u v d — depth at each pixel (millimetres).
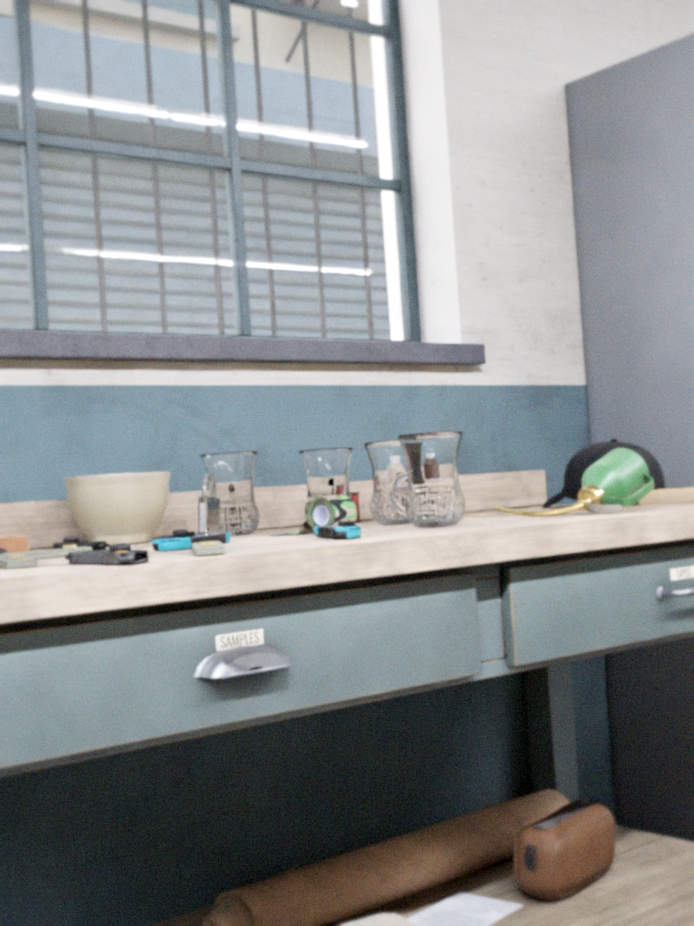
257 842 2180
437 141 2583
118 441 2058
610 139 2693
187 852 2093
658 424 2622
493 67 2656
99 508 1838
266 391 2246
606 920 1887
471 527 1646
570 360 2753
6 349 1916
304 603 1394
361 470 2371
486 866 2161
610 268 2707
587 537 1643
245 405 2217
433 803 2434
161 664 1279
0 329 2070
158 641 1279
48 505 1950
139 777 2046
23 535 1922
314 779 2262
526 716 2605
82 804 1982
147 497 1856
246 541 1677
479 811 2217
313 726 2268
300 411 2290
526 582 1613
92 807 1992
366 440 2383
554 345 2723
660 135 2589
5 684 1176
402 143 2645
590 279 2753
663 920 1871
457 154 2575
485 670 1585
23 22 2129
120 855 2017
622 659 2723
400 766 2388
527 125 2711
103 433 2042
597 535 1655
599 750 2738
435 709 2451
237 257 2372
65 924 1953
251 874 2168
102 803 2003
